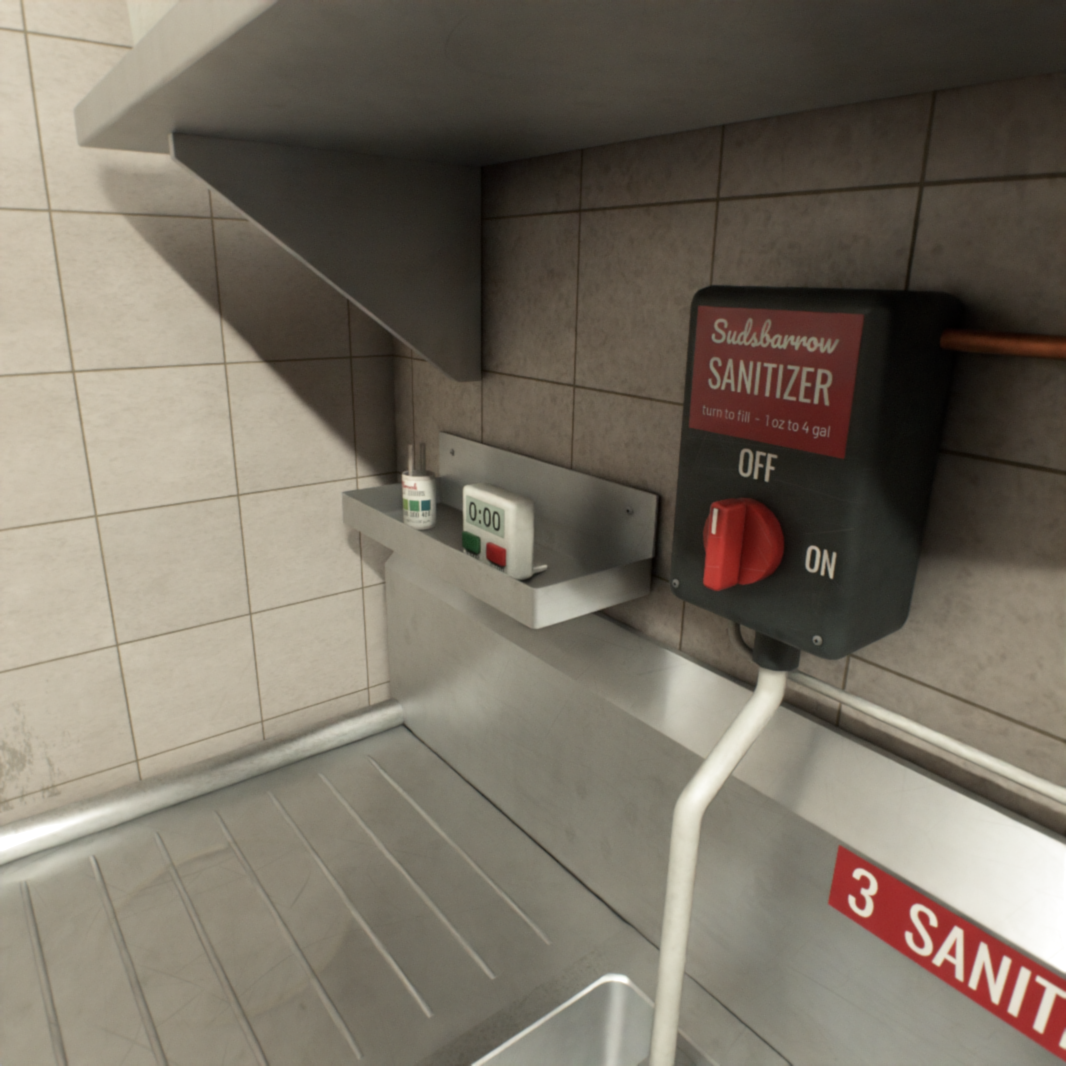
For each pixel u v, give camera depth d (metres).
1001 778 0.473
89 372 0.783
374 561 1.048
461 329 0.801
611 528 0.707
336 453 0.973
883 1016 0.506
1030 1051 0.430
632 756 0.666
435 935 0.698
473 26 0.340
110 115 0.550
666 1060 0.576
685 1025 0.612
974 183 0.425
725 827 0.592
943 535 0.476
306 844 0.803
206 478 0.883
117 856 0.782
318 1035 0.600
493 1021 0.613
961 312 0.432
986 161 0.418
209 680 0.947
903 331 0.396
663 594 0.679
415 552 0.742
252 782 0.906
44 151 0.711
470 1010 0.625
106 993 0.629
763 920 0.578
